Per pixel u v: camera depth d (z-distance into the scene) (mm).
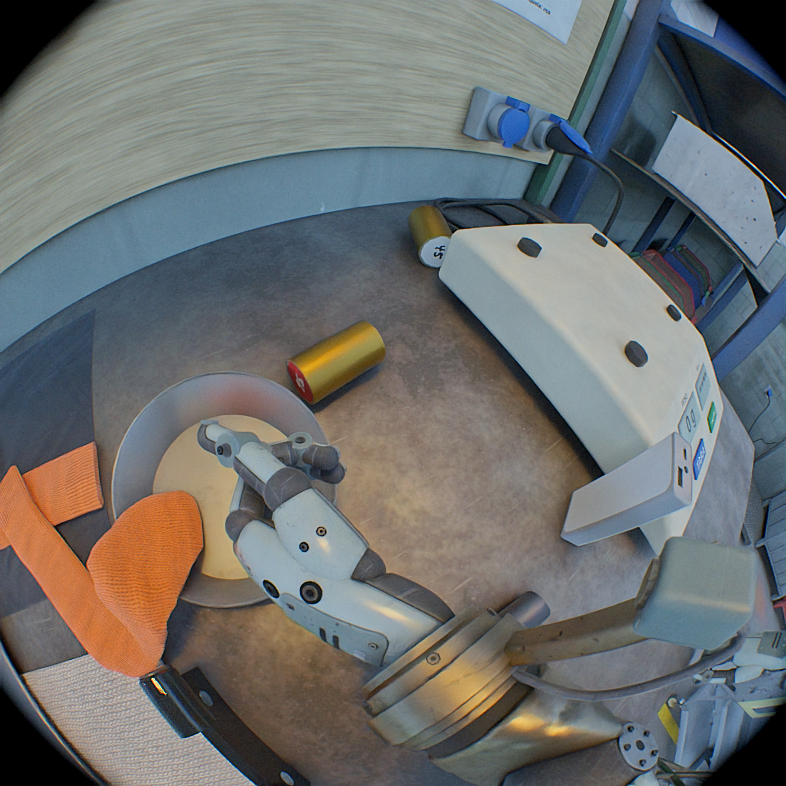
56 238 175
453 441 242
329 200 383
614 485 182
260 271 306
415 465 227
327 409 237
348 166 352
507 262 259
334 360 220
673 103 437
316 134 270
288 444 146
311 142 276
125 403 202
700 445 226
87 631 97
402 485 217
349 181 373
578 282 273
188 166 218
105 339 227
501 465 239
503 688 61
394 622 84
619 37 231
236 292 284
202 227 306
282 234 348
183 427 200
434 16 178
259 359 249
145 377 218
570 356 226
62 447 164
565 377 238
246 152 245
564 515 224
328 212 392
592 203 734
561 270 277
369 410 244
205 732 76
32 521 112
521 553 203
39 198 118
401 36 195
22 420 157
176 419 194
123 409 199
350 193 391
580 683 146
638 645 163
